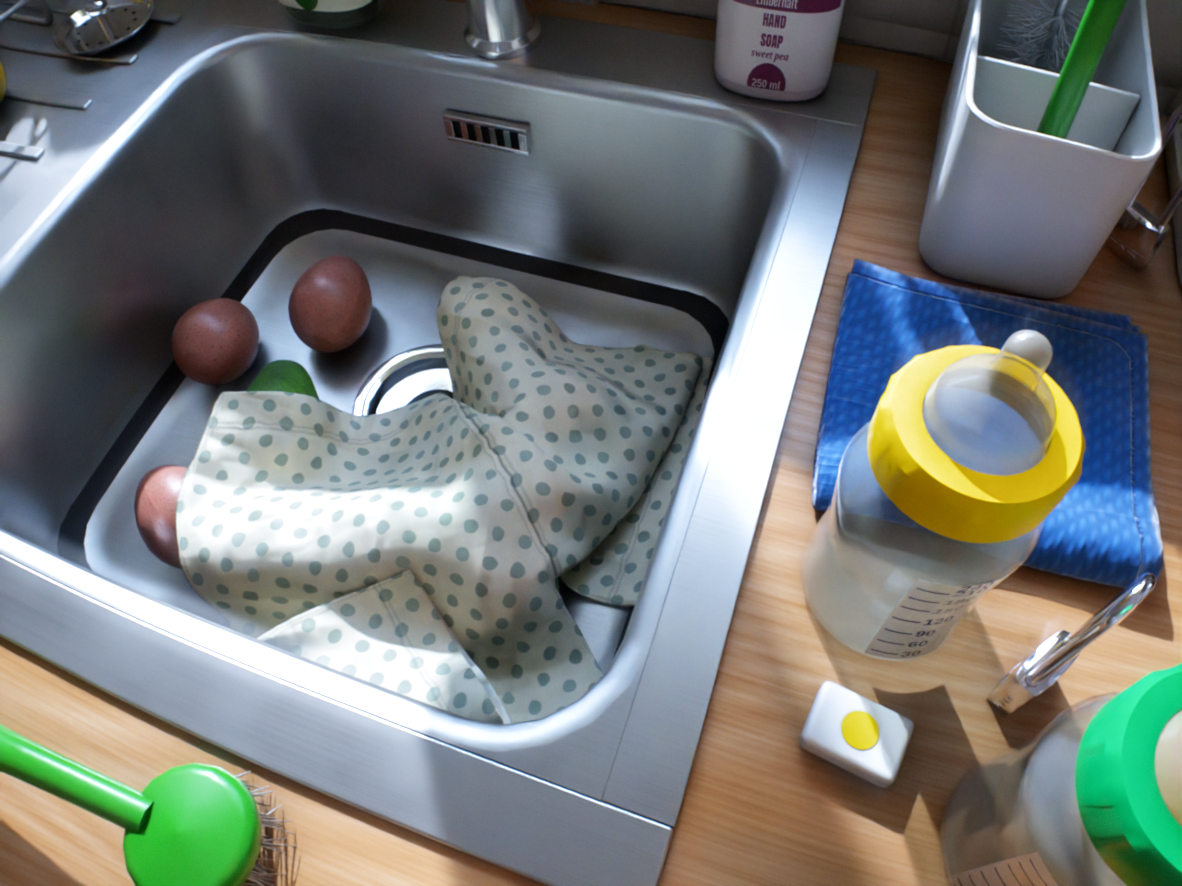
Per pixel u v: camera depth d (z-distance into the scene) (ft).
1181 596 1.086
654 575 1.131
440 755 1.014
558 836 0.959
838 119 1.632
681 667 1.059
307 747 1.024
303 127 2.083
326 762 1.014
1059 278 1.314
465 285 1.927
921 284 1.355
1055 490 0.731
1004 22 1.389
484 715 1.466
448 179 2.061
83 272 1.710
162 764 1.028
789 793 0.985
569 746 1.013
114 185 1.731
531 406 1.713
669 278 2.060
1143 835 0.572
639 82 1.724
